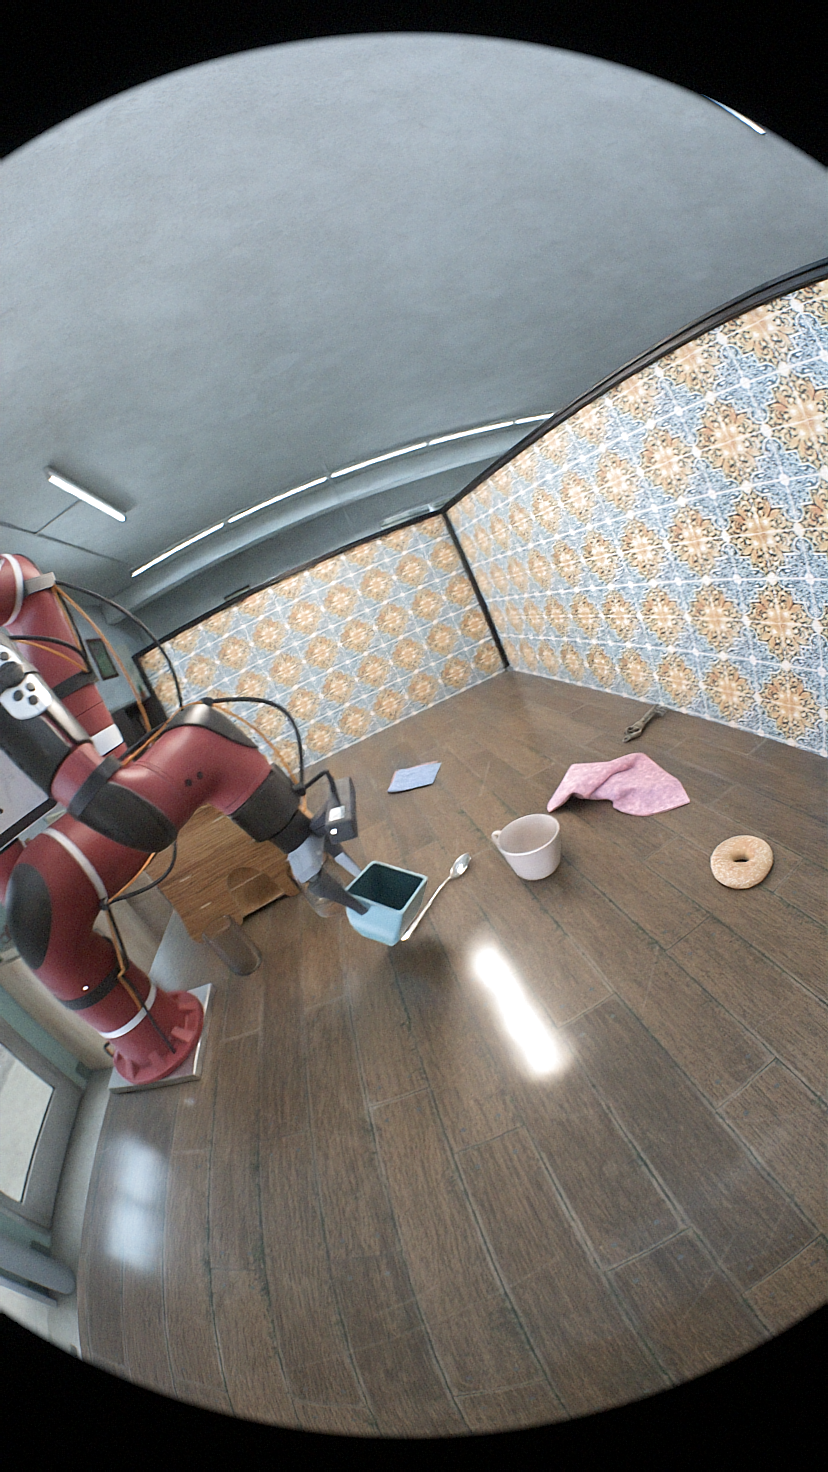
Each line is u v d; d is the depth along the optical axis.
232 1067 0.467
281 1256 0.189
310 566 1.480
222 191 0.463
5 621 0.413
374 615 1.578
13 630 0.449
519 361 2.731
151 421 1.737
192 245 0.677
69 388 1.075
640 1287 0.086
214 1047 0.512
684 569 0.654
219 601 5.506
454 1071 0.380
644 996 0.366
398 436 3.857
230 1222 0.230
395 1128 0.331
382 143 0.398
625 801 0.678
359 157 0.460
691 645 0.732
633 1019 0.348
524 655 1.537
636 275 1.409
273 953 0.695
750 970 0.318
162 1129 0.367
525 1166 0.248
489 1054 0.386
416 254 1.152
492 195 0.750
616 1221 0.161
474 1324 0.096
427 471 4.837
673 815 0.595
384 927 0.541
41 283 0.444
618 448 0.632
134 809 0.353
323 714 1.626
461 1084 0.362
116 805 0.344
